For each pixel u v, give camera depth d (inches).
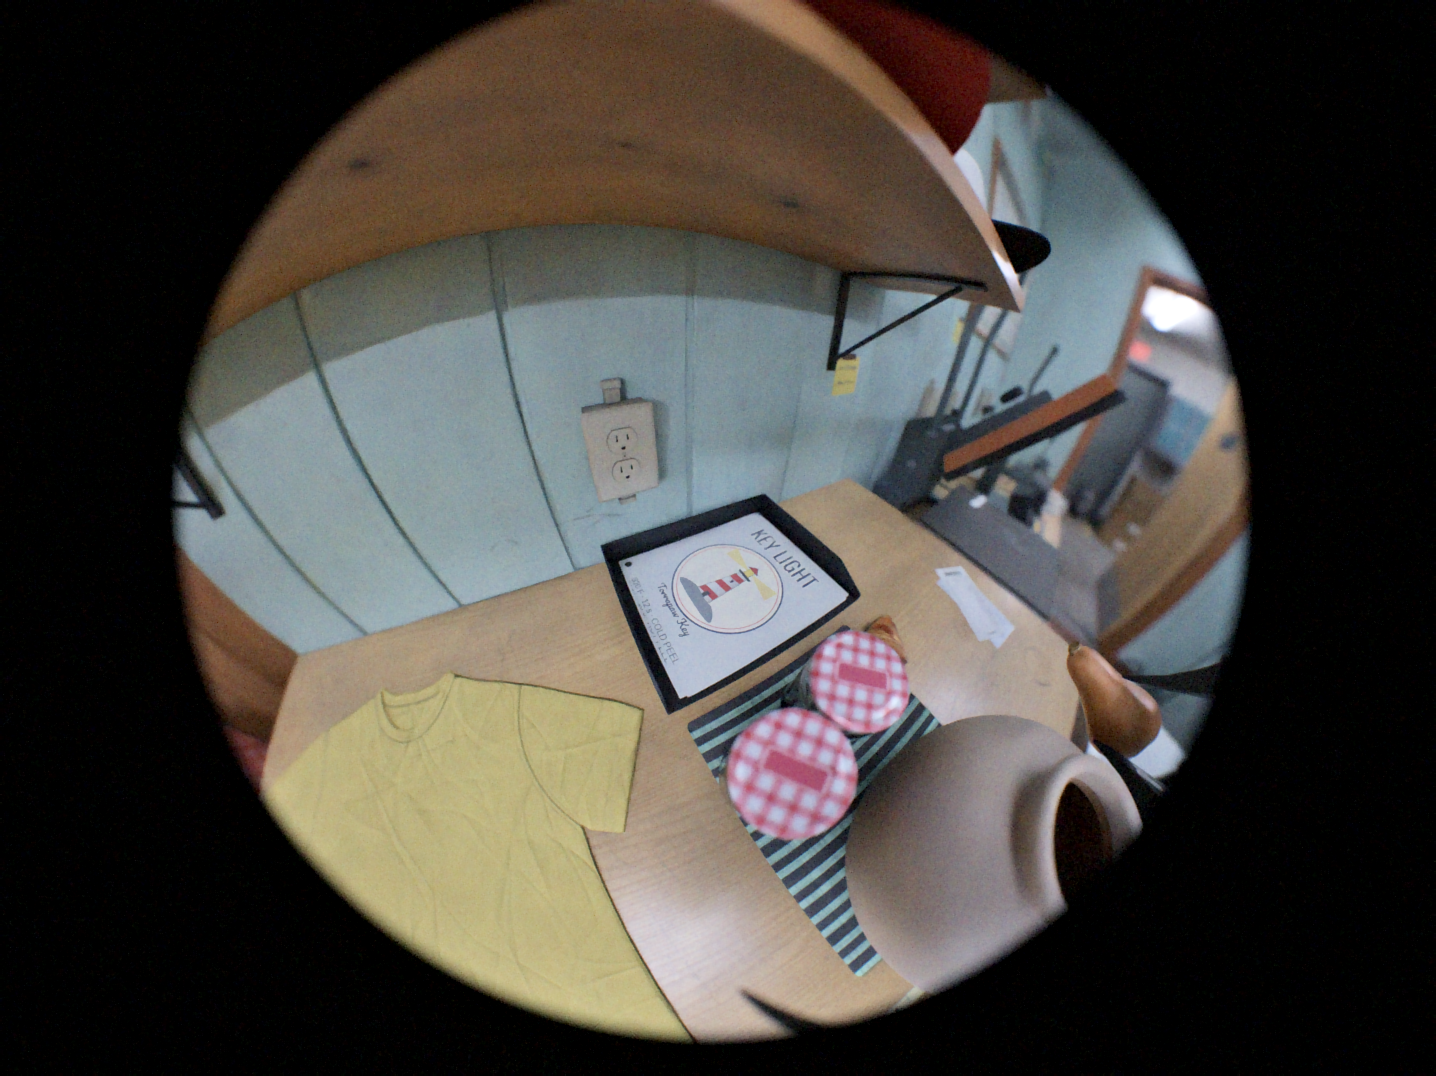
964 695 9.46
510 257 6.57
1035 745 3.15
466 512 10.72
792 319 13.81
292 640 6.11
